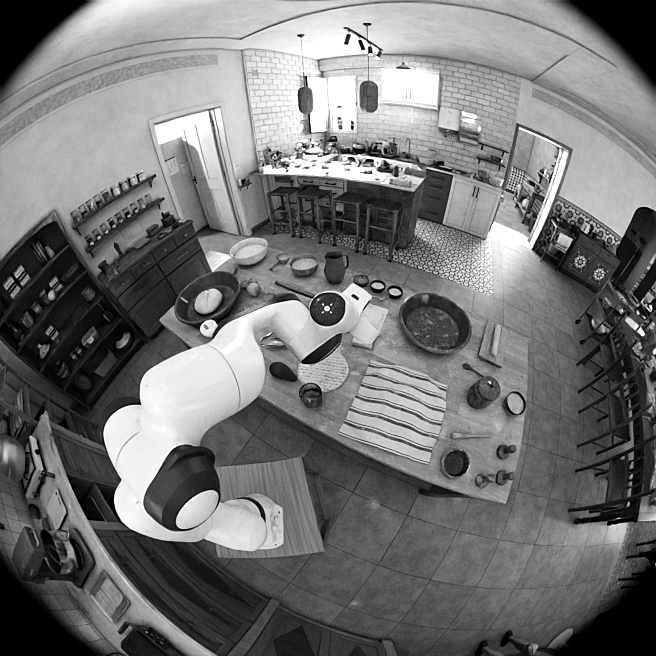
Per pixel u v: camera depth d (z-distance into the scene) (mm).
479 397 708
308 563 931
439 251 2903
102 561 259
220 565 863
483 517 999
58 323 1227
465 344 871
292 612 646
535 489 1015
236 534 322
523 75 1038
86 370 1627
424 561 874
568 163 1650
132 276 1627
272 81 2040
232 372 276
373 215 2801
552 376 1607
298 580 841
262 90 2036
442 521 1048
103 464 939
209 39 832
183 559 687
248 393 293
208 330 935
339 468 1366
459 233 3272
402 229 2739
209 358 262
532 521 850
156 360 1948
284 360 960
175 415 203
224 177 2630
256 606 581
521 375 832
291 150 3185
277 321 498
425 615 558
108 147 1032
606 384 1381
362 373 907
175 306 1081
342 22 918
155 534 171
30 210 615
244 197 2943
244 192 2896
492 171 2633
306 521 611
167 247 1866
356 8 612
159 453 182
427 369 900
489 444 670
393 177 2098
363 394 827
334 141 3575
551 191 2299
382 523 1099
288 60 1923
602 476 799
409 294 1180
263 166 2742
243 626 364
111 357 1740
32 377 963
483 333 997
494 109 1830
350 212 2936
